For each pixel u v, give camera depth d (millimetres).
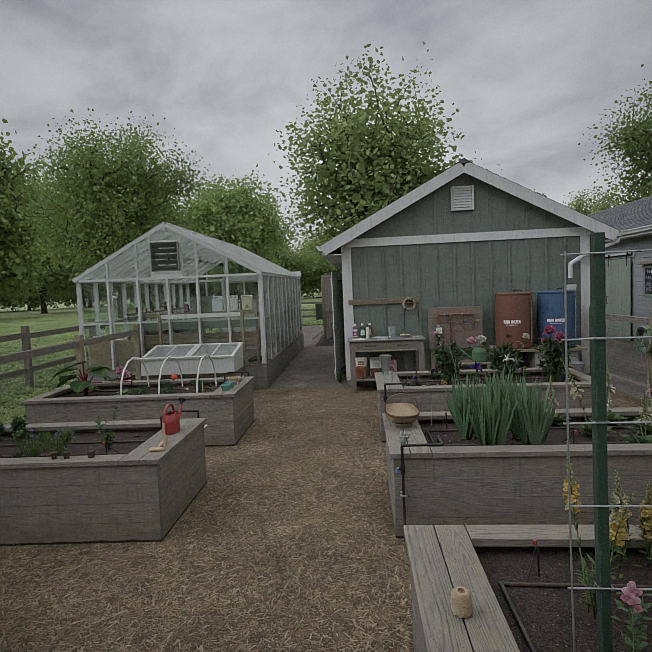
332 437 6079
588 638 1819
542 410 3624
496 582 2150
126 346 9362
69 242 29666
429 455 3544
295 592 3036
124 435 4629
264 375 9207
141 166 31006
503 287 8862
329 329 18384
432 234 8878
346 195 32690
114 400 5951
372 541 3589
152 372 8361
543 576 2176
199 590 3104
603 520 1583
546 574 2189
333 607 2881
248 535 3756
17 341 22147
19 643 2733
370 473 4870
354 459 5279
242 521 3985
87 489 3737
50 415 6033
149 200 29161
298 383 9615
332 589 3049
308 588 3069
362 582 3106
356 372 8655
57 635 2775
